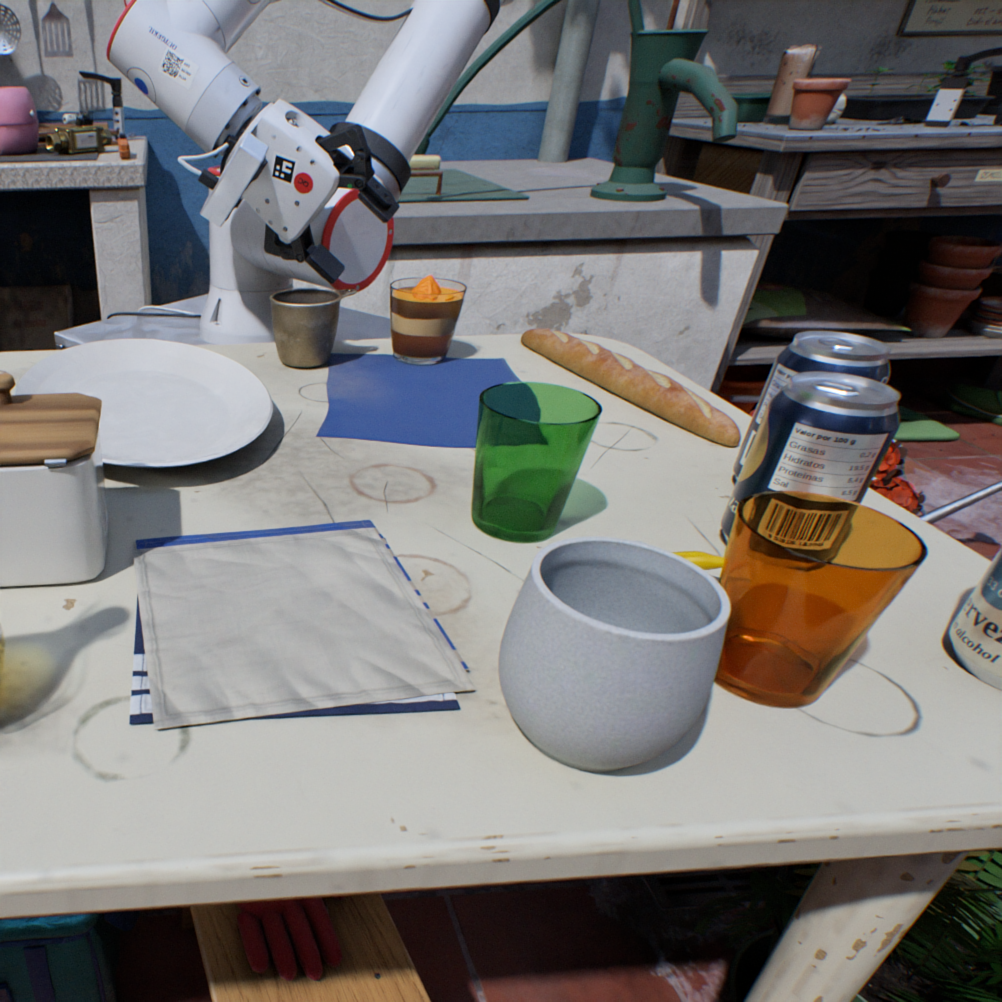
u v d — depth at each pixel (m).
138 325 1.163
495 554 0.526
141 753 0.380
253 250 0.979
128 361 0.835
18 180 1.652
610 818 0.344
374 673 0.419
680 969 0.998
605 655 0.317
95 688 0.420
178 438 0.678
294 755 0.378
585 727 0.334
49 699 0.413
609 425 0.704
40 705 0.410
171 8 0.738
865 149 1.764
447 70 0.890
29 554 0.483
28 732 0.393
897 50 2.182
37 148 1.887
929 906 0.700
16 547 0.480
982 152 1.803
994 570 0.403
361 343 0.914
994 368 2.656
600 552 0.373
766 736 0.384
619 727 0.328
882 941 0.514
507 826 0.342
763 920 0.789
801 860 0.350
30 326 2.300
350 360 0.861
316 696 0.406
